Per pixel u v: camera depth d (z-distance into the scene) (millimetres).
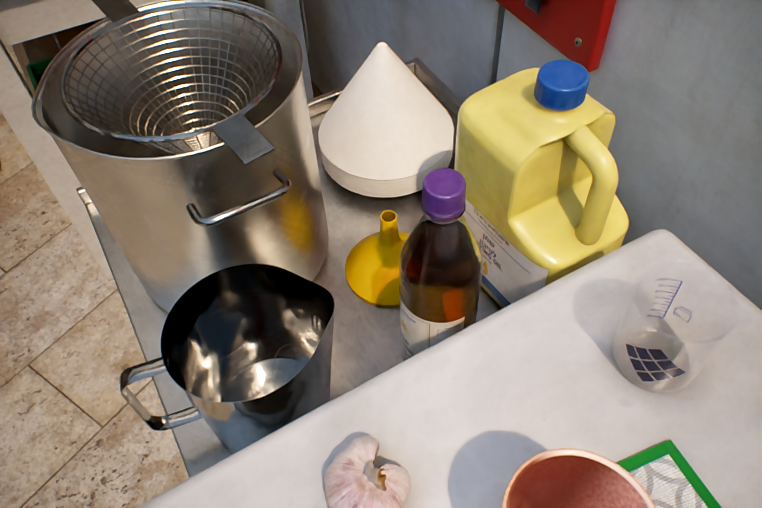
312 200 764
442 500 454
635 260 570
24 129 1278
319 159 984
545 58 876
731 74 641
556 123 626
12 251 1719
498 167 661
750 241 703
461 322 642
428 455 473
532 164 638
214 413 588
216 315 684
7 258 1706
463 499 453
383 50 847
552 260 680
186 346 657
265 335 739
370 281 812
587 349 520
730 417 482
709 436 474
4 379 1492
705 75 667
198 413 684
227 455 710
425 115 897
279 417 608
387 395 502
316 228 799
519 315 541
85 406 1441
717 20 631
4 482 1350
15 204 1822
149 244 695
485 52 997
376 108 870
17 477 1354
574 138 627
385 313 810
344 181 933
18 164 1919
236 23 757
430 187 539
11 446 1395
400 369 517
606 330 529
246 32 761
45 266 1684
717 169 702
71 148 618
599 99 816
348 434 485
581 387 500
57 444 1392
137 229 680
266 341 748
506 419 487
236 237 691
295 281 650
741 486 453
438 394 501
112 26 709
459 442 478
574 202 708
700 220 752
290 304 687
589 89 825
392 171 895
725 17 623
